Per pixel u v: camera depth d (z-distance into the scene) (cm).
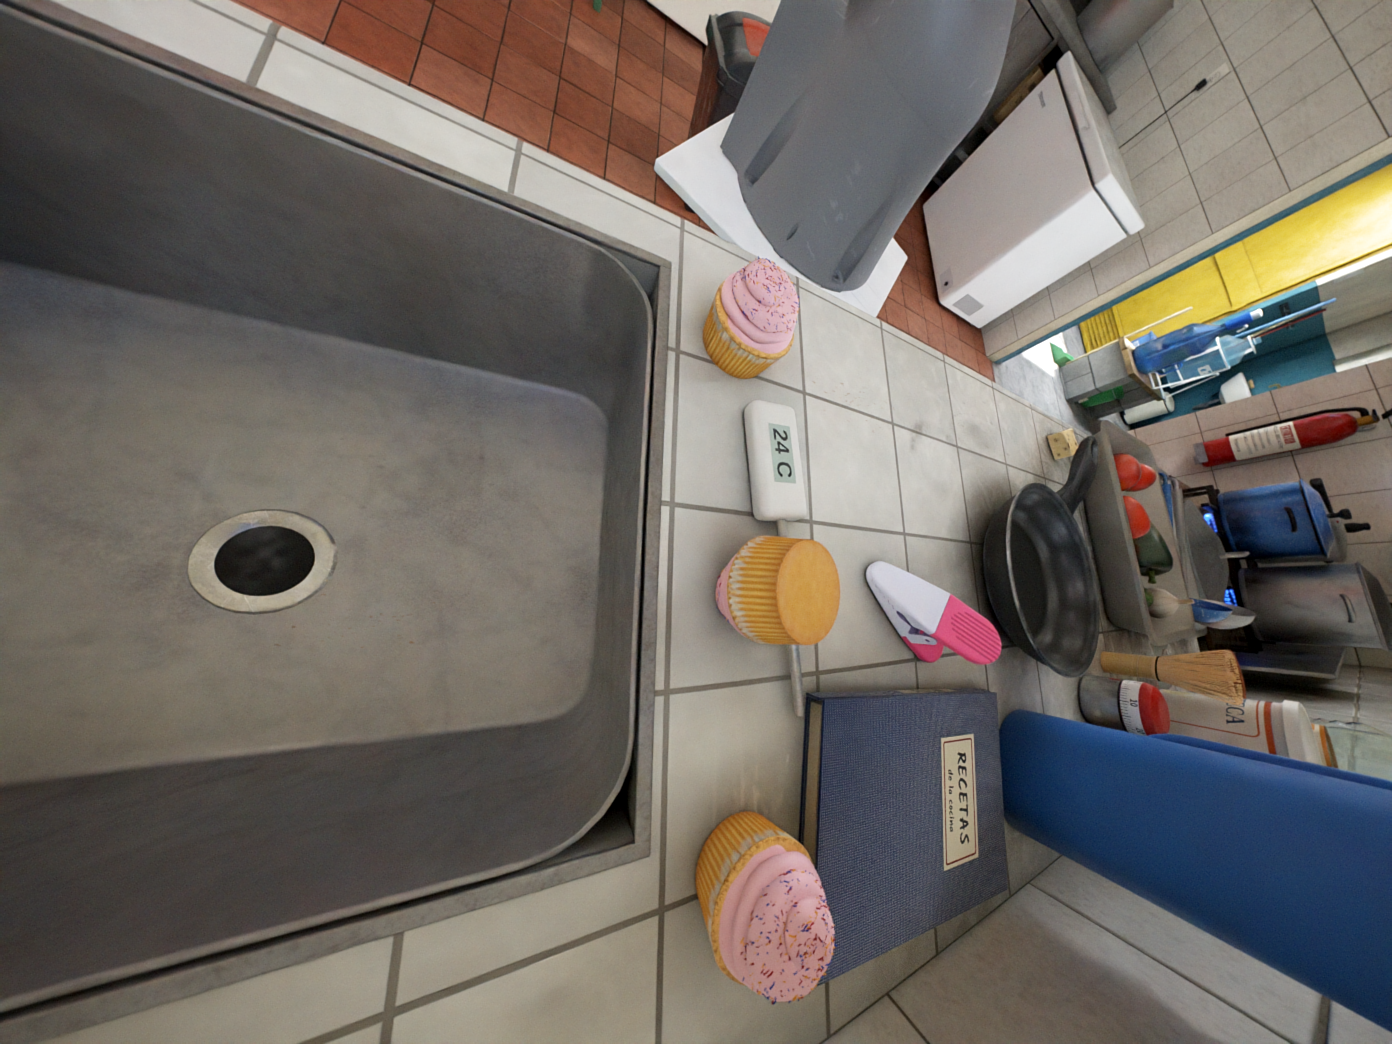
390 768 21.6
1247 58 147.2
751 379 24.6
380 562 27.3
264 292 23.6
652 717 17.6
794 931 13.6
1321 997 20.4
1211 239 156.7
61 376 21.3
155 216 18.5
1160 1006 20.2
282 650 24.0
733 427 23.1
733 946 13.8
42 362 21.1
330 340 28.0
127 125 14.7
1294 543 91.6
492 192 18.4
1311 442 123.8
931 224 226.1
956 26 25.4
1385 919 14.4
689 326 23.0
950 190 215.0
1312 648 115.9
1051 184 165.6
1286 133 137.4
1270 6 142.1
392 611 27.1
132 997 9.5
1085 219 164.7
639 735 17.2
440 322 26.7
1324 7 130.5
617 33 140.4
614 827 17.5
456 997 12.7
